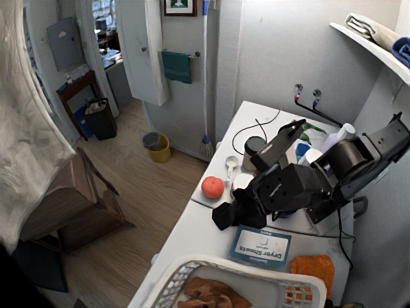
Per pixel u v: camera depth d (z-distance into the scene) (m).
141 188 1.435
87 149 1.659
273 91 1.025
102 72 1.763
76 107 1.665
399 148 0.202
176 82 1.271
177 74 1.108
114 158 1.651
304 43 0.781
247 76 1.029
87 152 1.624
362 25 0.396
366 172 0.201
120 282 0.617
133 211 1.224
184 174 1.639
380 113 0.625
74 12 1.158
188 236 0.435
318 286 0.167
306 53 0.809
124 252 0.878
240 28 0.814
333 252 0.366
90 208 0.658
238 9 0.744
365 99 0.797
